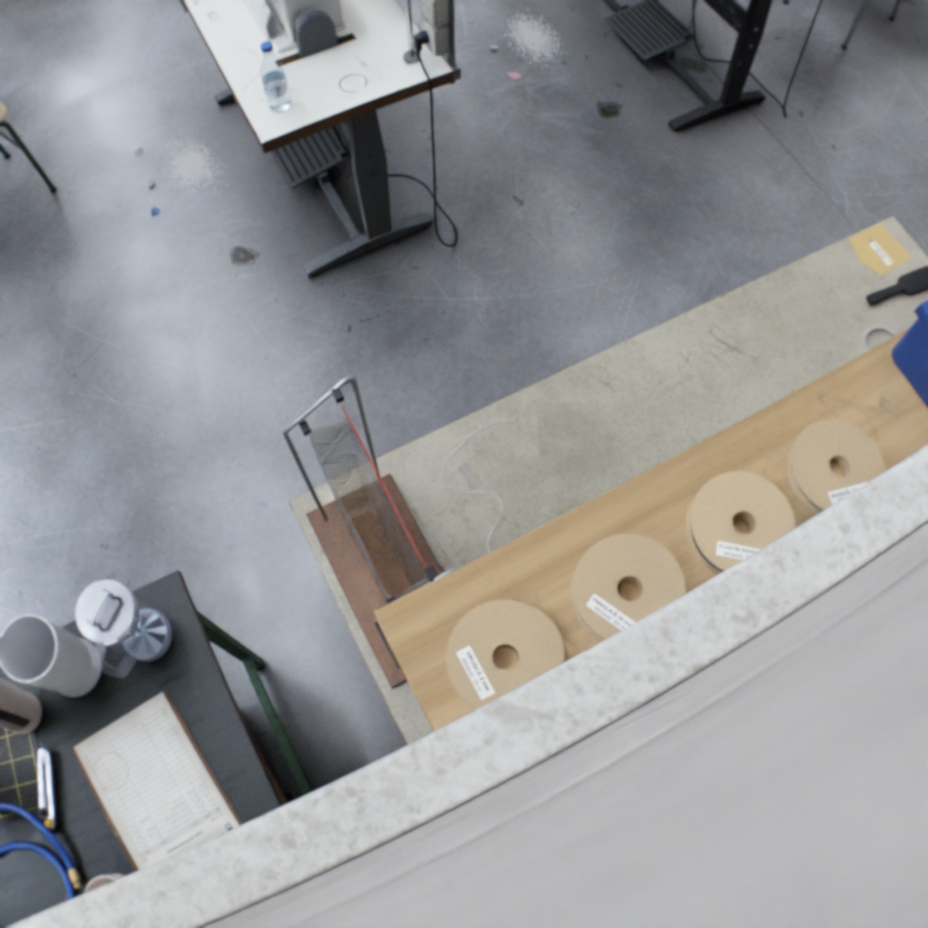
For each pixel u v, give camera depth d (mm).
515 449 1649
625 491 845
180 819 1380
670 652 425
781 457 860
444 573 1066
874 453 844
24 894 1314
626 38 3149
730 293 1797
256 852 384
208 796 1398
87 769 1410
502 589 805
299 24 2058
